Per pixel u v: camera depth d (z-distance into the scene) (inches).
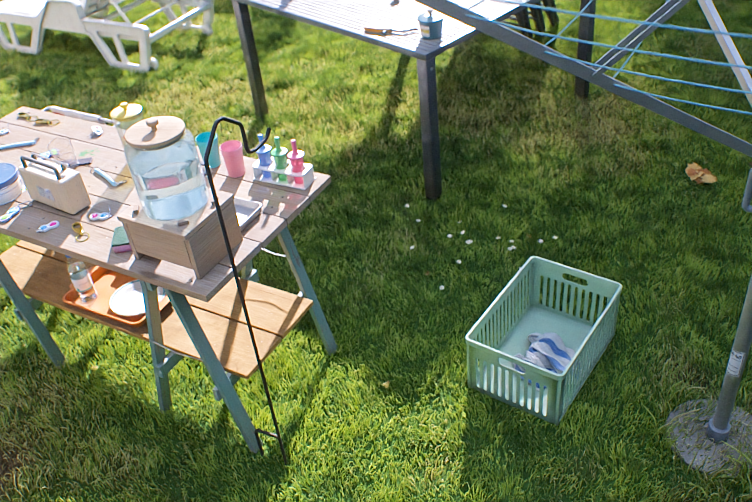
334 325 120.90
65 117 120.23
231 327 105.91
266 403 110.49
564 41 196.14
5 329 128.65
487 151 157.71
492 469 98.23
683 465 95.33
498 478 97.10
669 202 139.53
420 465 99.71
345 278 130.32
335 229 140.55
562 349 110.78
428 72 130.39
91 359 120.64
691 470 94.75
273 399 110.97
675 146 154.08
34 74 211.82
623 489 92.49
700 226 133.25
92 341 124.31
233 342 103.52
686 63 182.13
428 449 101.58
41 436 108.69
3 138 116.50
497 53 193.35
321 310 113.85
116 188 101.96
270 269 134.82
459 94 177.28
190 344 103.98
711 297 119.21
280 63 203.60
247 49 166.81
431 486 97.03
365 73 192.06
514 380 109.25
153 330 97.84
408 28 137.74
